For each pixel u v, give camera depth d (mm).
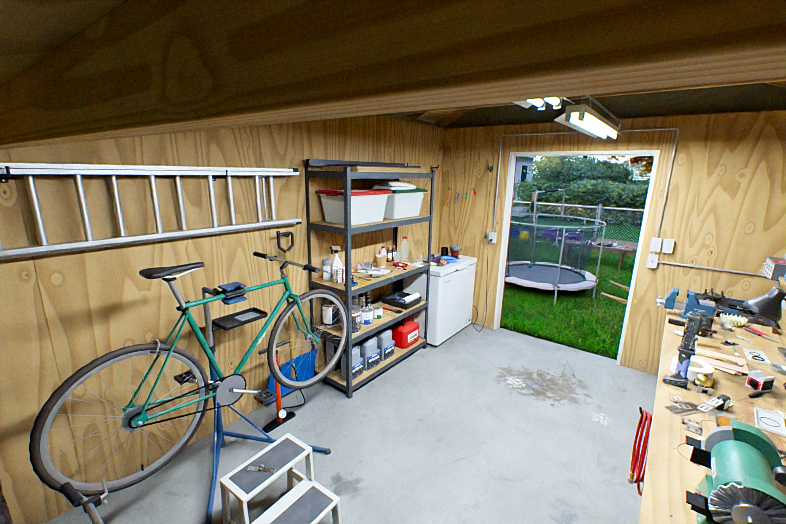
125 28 281
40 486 1865
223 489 1710
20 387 1743
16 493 1795
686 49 92
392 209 3409
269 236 2685
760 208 2829
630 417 2850
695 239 3099
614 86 123
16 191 1626
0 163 1525
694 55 92
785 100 2713
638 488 1830
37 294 1737
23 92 511
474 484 2207
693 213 3076
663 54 95
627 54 99
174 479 2194
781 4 81
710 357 1881
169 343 2250
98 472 2061
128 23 277
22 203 1647
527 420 2789
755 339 2158
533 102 1568
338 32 158
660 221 3204
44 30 339
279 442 1956
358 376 3130
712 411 1455
